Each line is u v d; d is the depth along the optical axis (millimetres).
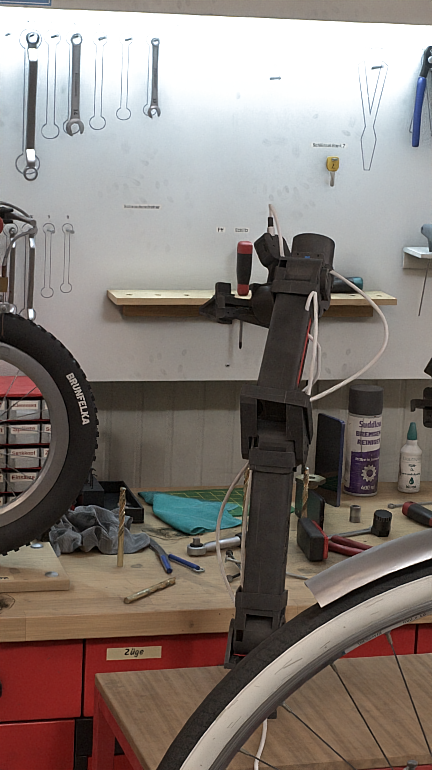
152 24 3167
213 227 3274
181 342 3304
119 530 2864
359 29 3264
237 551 2989
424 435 3655
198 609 2691
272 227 2638
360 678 2561
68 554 2931
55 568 2796
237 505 3253
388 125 3316
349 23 3257
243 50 3219
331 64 3265
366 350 3399
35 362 2726
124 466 3508
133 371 3293
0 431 3076
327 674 2570
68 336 3248
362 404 3333
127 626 2667
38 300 3221
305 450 2402
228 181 3262
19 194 3172
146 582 2805
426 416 2590
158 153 3219
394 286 3386
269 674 1415
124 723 2361
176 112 3212
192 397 3513
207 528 3094
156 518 3163
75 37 3110
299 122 3273
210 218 3269
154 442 3513
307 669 1427
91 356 3267
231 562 2927
